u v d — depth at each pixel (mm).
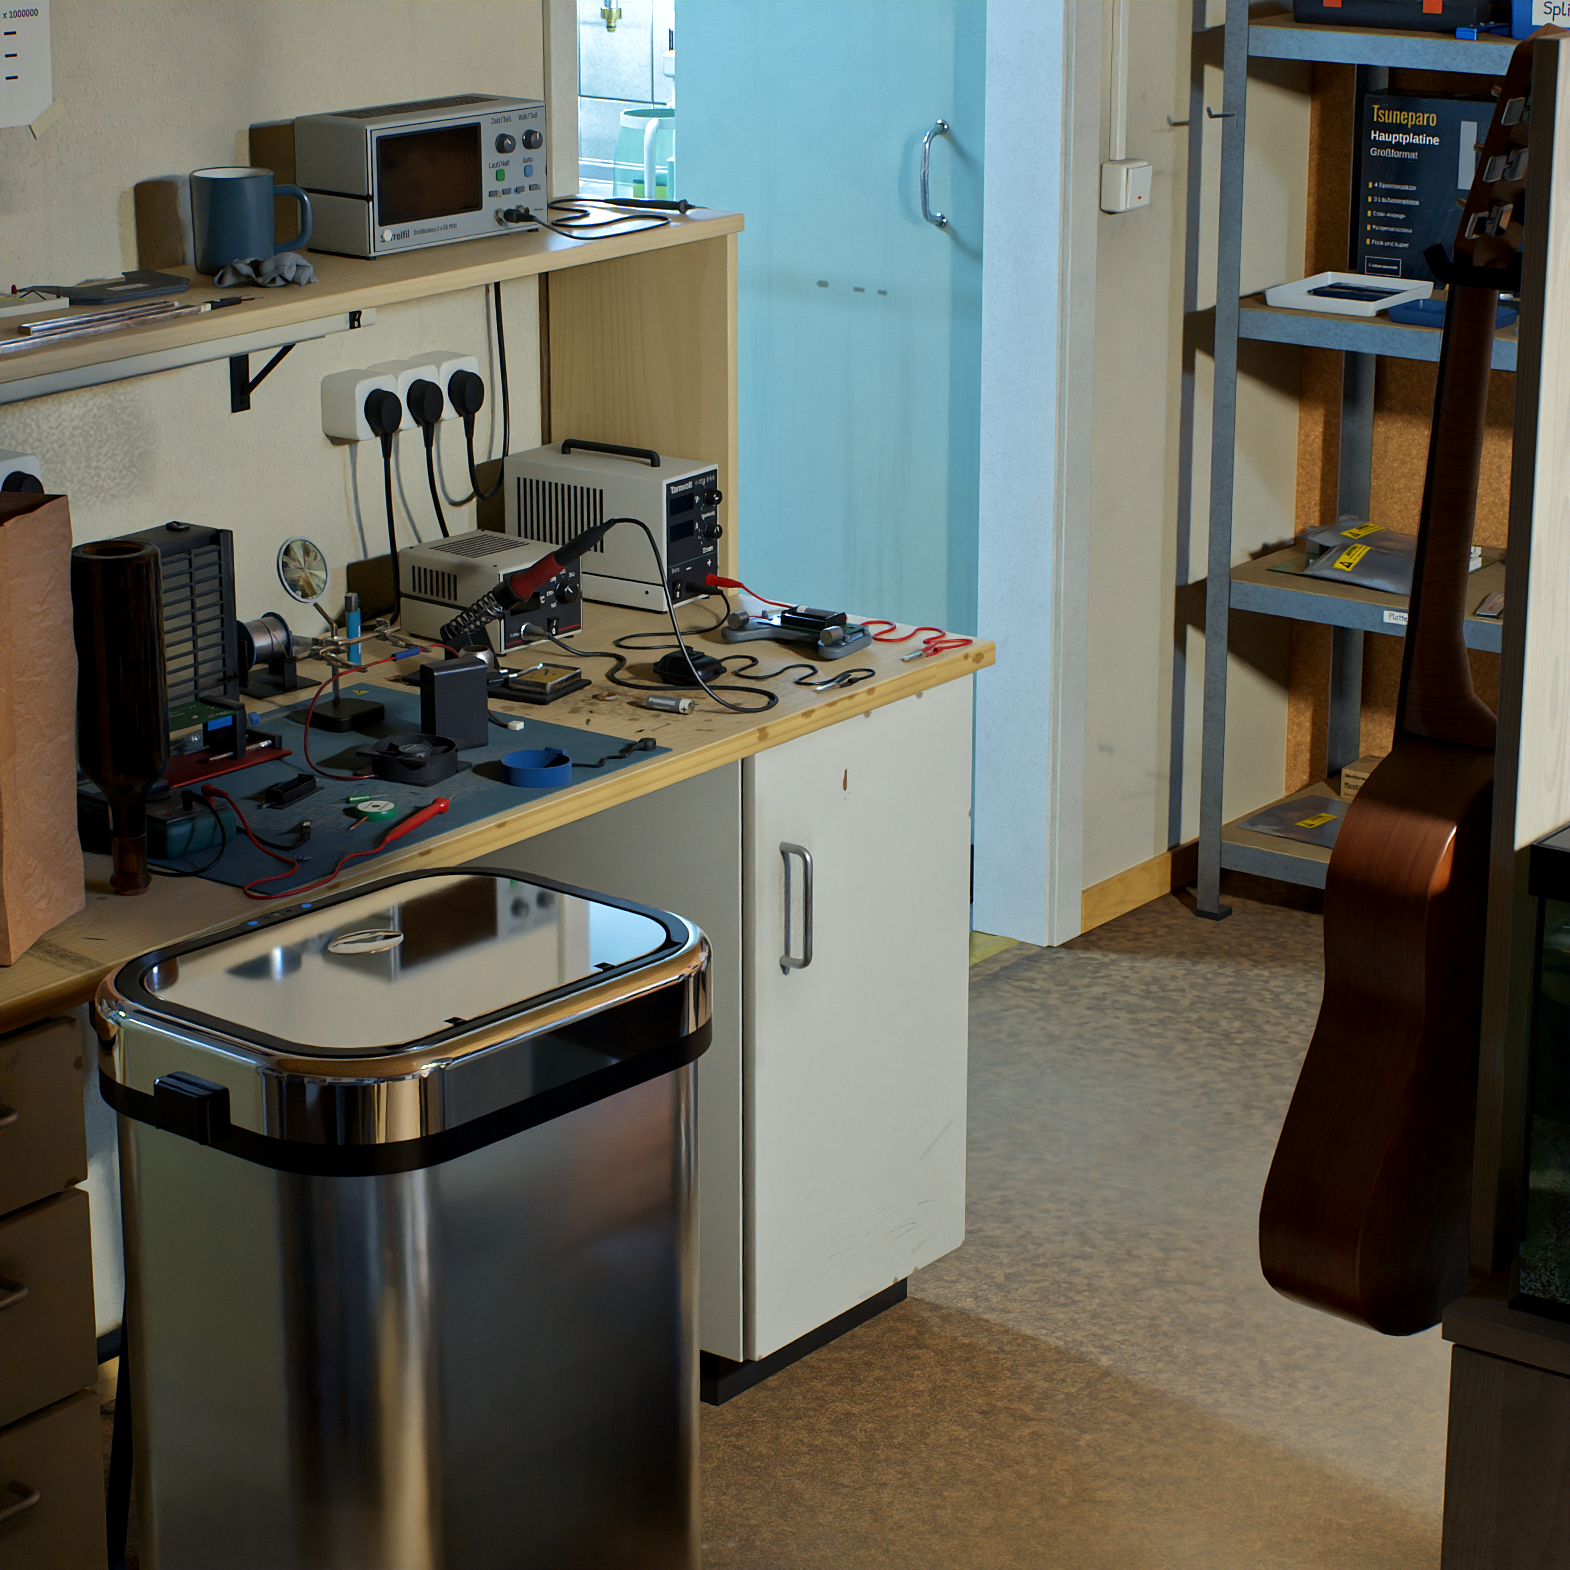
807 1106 4103
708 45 5659
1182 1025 5286
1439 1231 2737
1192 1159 4837
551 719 3914
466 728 3791
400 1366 2780
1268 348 5806
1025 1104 5012
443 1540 2836
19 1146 3199
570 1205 2872
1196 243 5591
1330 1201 2644
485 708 3797
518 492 4372
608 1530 2976
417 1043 2735
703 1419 4152
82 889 3344
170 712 3718
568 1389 2909
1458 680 2668
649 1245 2950
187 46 3962
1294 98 5742
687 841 3999
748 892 3969
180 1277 2845
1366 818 2625
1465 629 5354
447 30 4265
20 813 3224
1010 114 5304
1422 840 2601
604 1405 2944
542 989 2843
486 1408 2843
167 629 3854
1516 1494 2609
